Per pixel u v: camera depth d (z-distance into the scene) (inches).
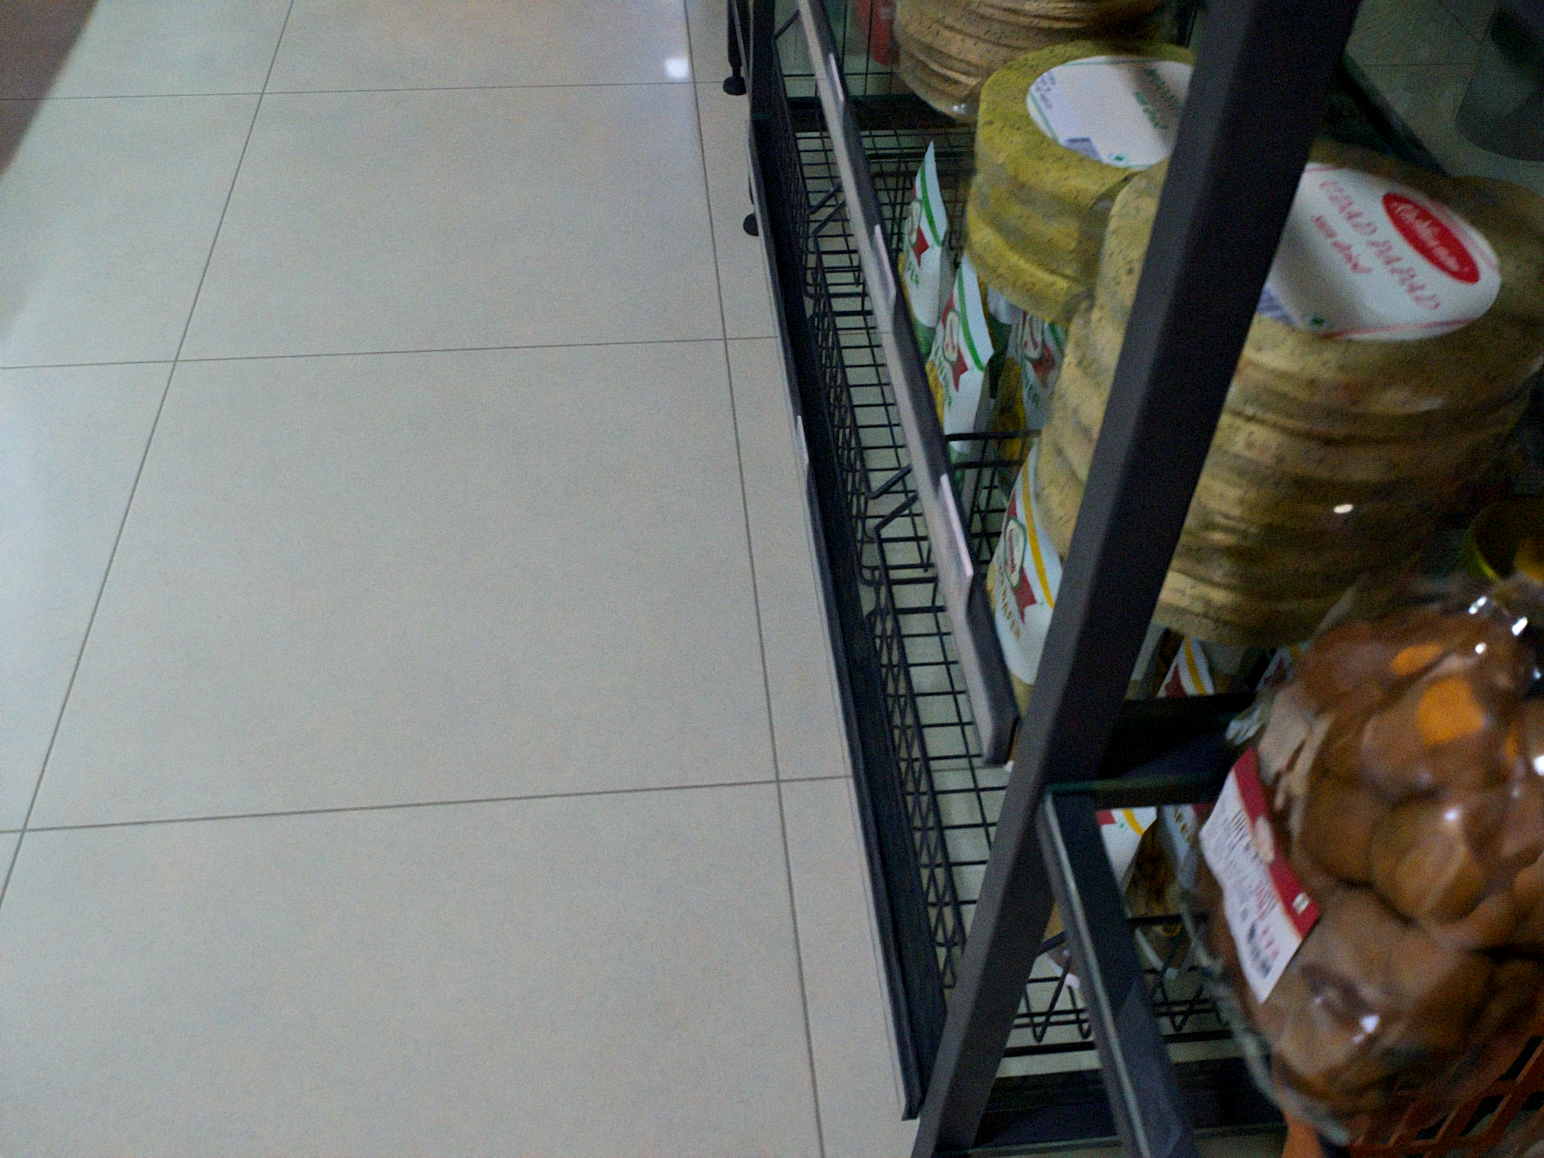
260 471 54.15
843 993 39.54
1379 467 18.79
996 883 22.73
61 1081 37.30
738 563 51.24
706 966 40.03
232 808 43.40
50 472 53.85
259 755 44.82
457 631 48.66
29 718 45.64
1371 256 19.99
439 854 42.41
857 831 37.27
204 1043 38.12
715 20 82.15
